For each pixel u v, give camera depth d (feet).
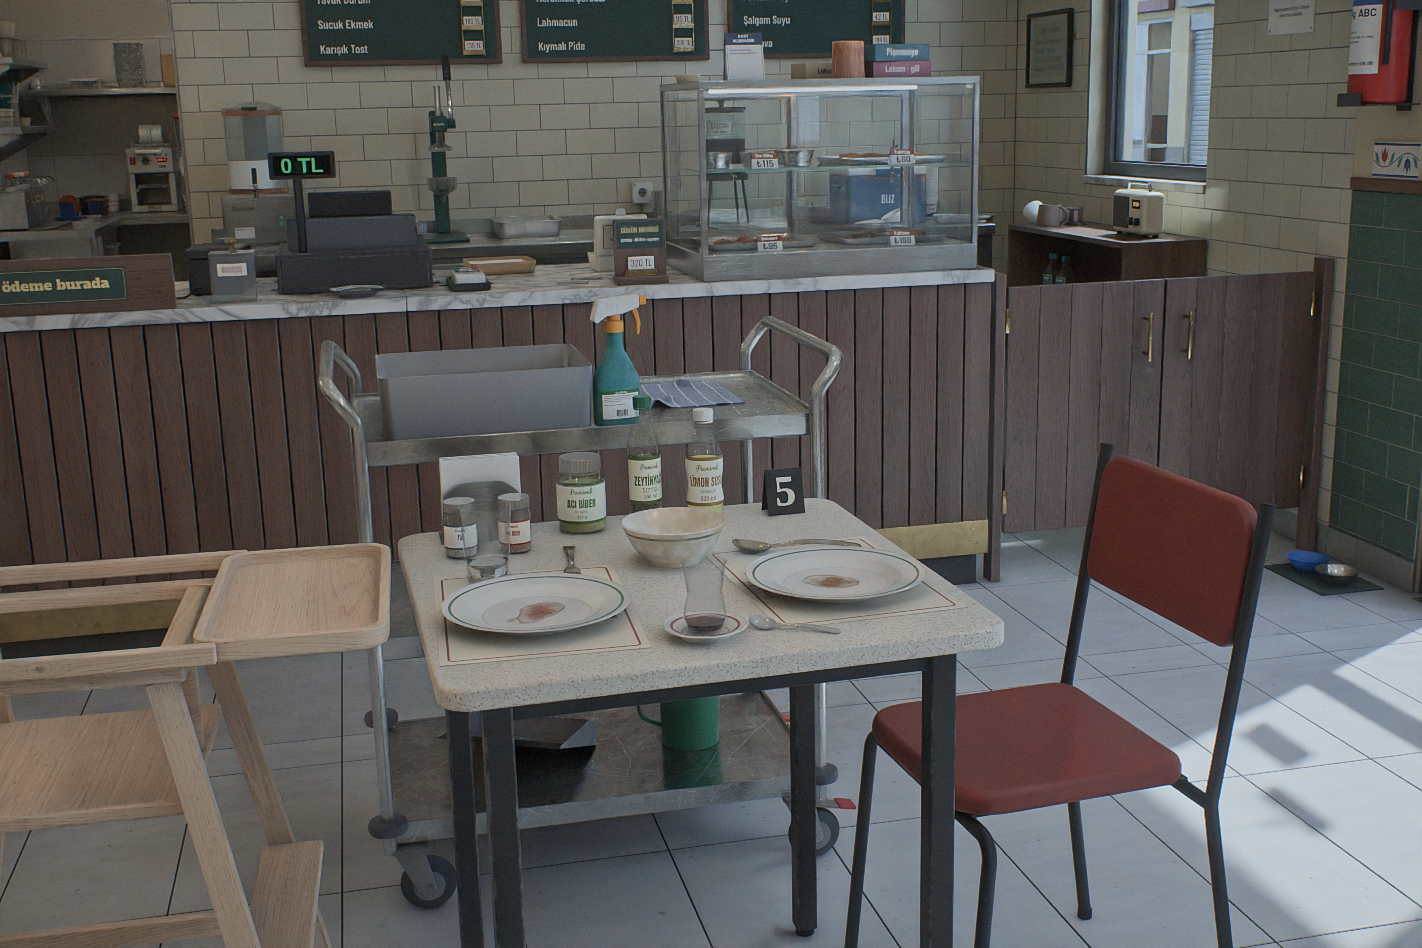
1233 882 9.129
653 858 9.589
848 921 8.309
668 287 13.424
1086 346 14.667
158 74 27.513
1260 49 16.013
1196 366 14.980
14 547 12.708
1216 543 7.147
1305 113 15.347
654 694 6.106
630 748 9.893
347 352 12.979
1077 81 20.034
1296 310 15.096
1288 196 15.728
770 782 9.320
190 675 6.649
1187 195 17.619
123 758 6.661
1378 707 11.675
